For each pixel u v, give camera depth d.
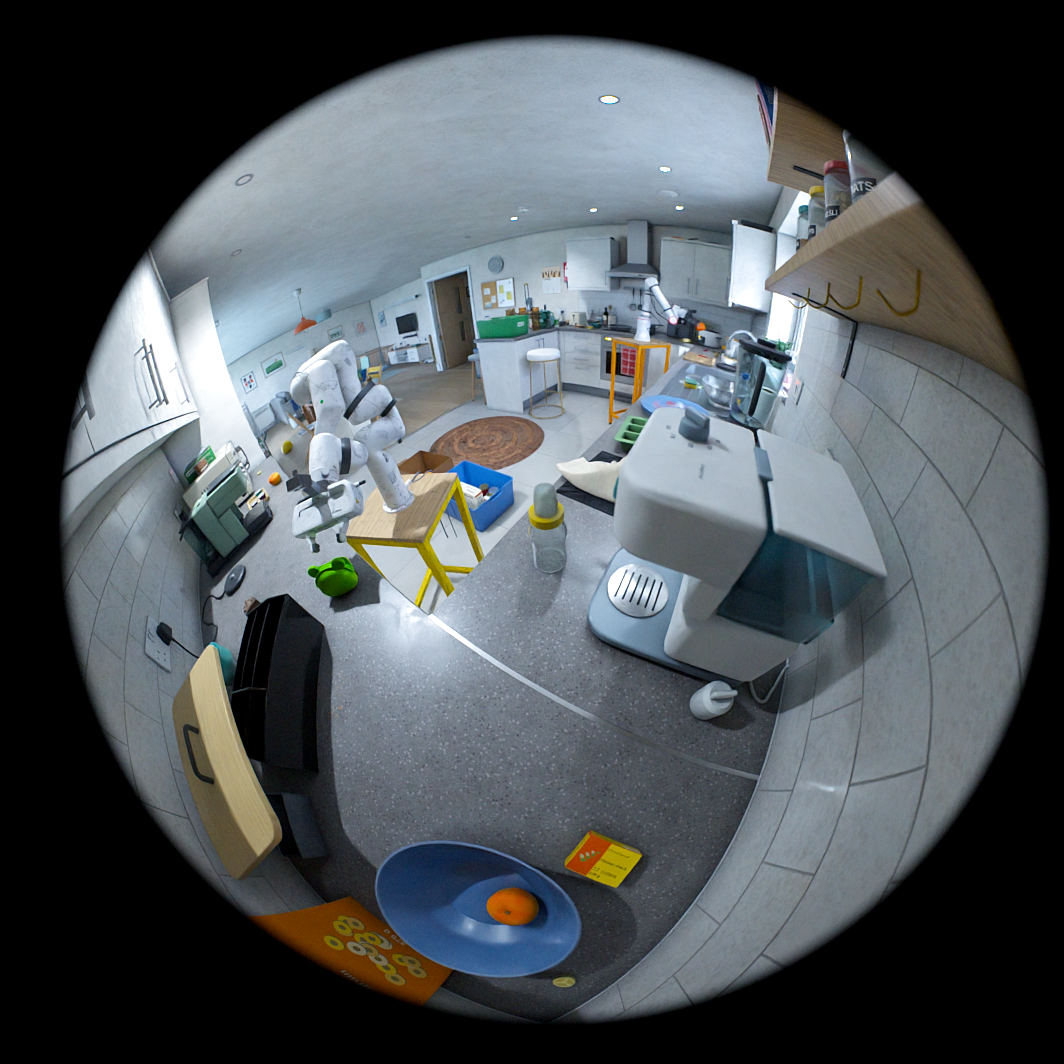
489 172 0.796
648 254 2.162
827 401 0.437
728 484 0.211
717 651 0.298
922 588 0.113
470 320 5.245
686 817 0.225
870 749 0.094
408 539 0.825
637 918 0.110
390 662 0.405
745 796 0.225
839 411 0.374
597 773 0.291
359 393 0.669
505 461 2.458
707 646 0.301
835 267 0.095
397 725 0.331
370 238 1.388
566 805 0.260
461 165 0.641
